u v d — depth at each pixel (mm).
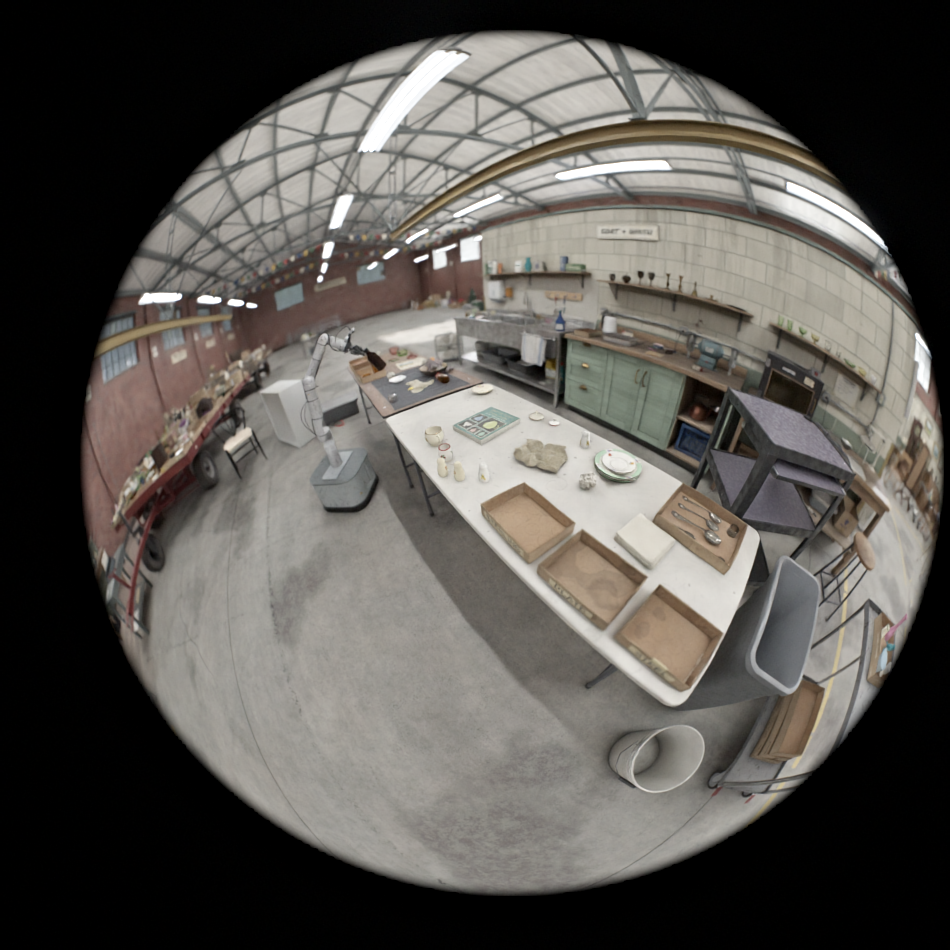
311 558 1512
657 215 1585
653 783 369
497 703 914
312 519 1805
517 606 1338
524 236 2914
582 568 724
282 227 5566
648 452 2413
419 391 1792
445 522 1825
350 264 14812
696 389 2217
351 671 960
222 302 7131
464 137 2433
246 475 2273
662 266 1894
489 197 4501
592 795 466
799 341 1165
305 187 3710
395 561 1559
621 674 982
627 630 561
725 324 1709
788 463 712
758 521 848
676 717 720
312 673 886
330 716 714
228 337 8540
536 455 1089
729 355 1815
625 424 2495
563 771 605
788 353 1307
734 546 708
